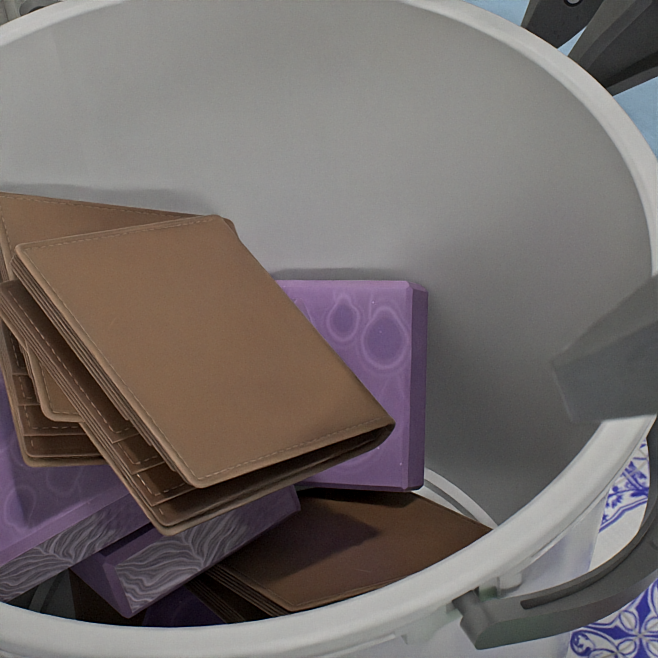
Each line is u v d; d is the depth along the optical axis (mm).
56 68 576
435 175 593
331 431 510
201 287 536
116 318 501
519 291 586
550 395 587
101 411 491
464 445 665
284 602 519
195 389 493
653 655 630
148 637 379
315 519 596
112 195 617
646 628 639
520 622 383
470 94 559
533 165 548
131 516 525
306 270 652
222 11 579
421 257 622
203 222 568
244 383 508
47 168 595
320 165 616
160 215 585
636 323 169
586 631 640
